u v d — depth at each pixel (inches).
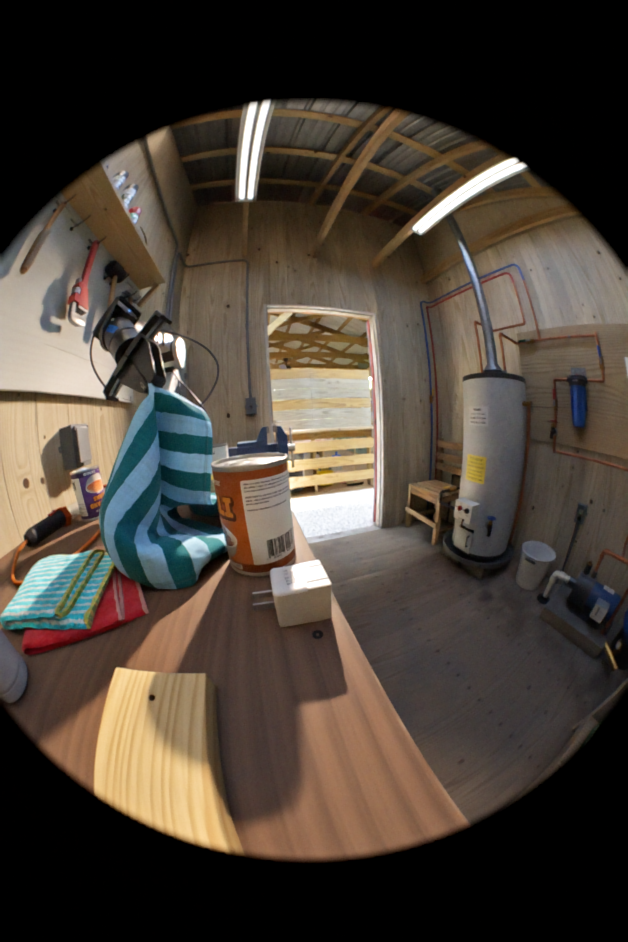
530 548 41.97
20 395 7.50
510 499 42.25
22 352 5.87
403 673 28.30
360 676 3.95
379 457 78.75
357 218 51.09
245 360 59.67
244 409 63.15
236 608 6.42
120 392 25.32
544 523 40.63
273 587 5.59
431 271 56.44
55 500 13.25
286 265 53.67
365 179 27.77
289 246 51.40
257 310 56.32
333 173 26.38
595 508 24.20
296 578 5.91
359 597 50.05
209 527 12.44
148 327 8.68
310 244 52.49
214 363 57.69
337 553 70.44
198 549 8.11
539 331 30.43
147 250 15.52
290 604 5.46
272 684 3.85
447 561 58.18
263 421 65.30
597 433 22.08
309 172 26.48
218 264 48.39
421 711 20.09
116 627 4.66
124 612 5.21
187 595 6.85
